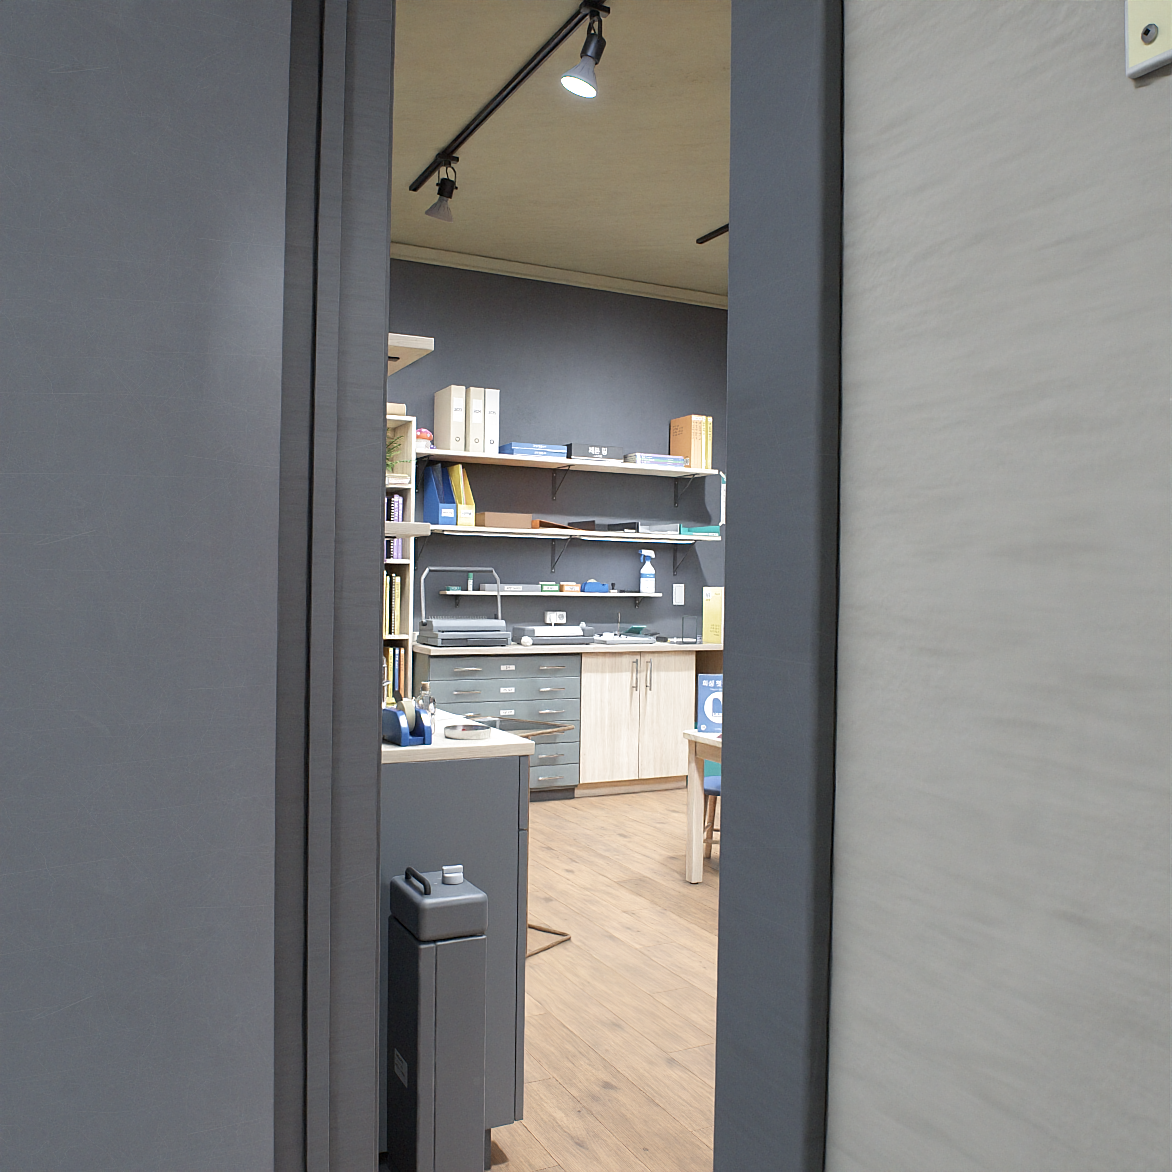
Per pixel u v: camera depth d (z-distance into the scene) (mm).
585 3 3121
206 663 1336
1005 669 343
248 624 1359
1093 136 315
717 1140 464
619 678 5533
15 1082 1239
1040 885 329
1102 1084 308
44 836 1253
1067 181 323
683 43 3412
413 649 5266
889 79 394
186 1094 1327
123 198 1287
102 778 1282
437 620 5205
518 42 3422
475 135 4158
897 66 390
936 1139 365
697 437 6089
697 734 3857
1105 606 311
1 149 1225
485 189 4739
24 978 1243
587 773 5454
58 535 1258
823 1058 415
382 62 1481
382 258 1484
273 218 1368
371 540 1480
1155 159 297
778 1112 425
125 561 1292
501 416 5830
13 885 1238
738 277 459
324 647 1440
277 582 1375
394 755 1883
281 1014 1428
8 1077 1235
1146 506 299
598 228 5246
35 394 1246
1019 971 336
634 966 3062
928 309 376
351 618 1469
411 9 3225
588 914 3543
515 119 4007
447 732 2025
